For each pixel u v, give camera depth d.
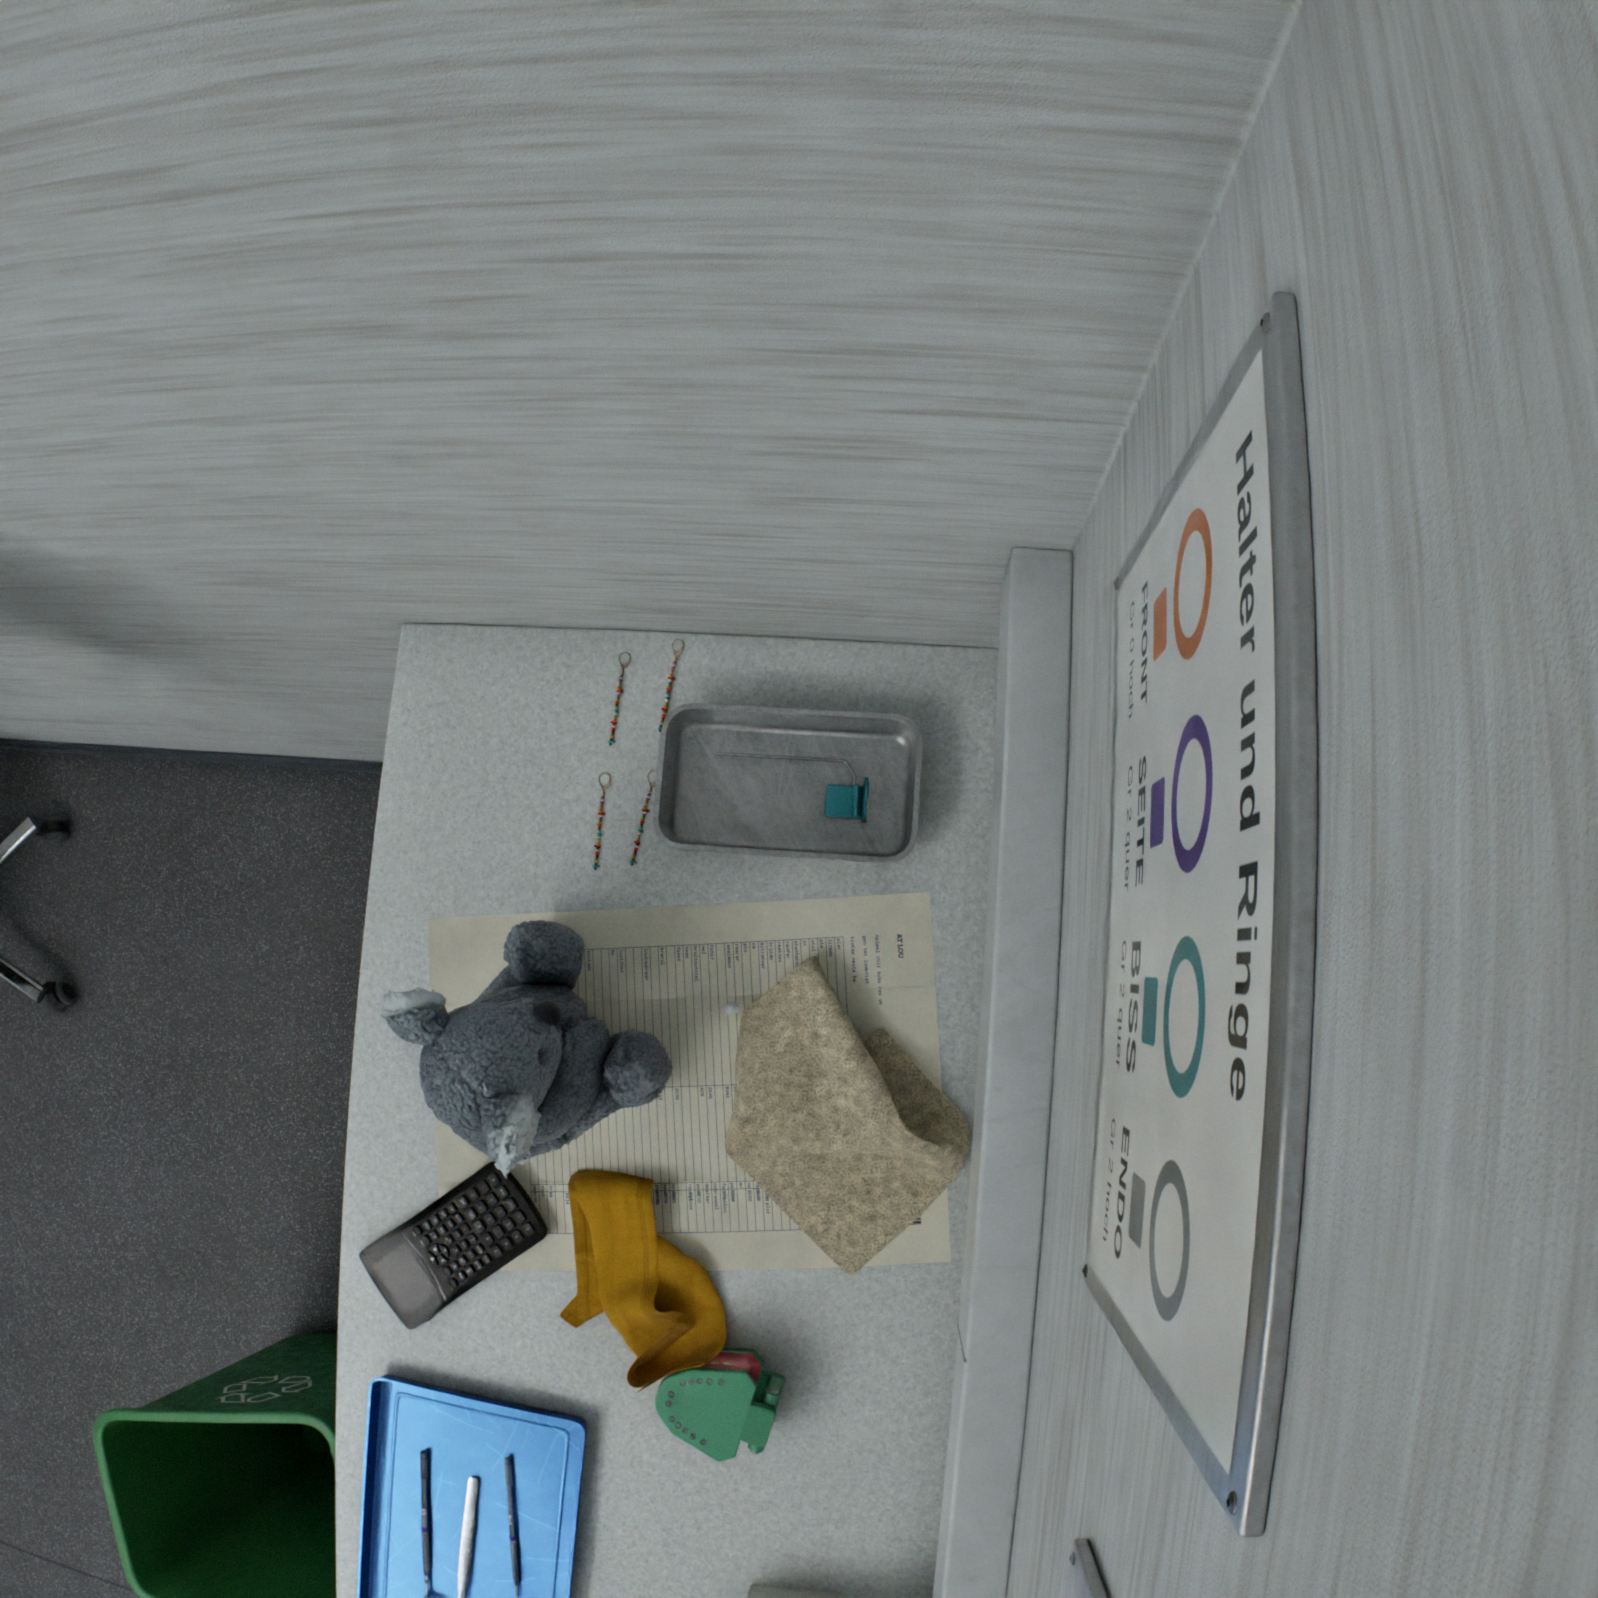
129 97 0.310
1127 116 0.315
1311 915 0.250
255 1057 1.808
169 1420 1.236
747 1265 0.851
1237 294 0.332
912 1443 0.820
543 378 0.514
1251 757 0.288
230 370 0.507
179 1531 1.321
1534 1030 0.153
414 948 0.908
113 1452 1.250
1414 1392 0.173
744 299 0.440
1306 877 0.252
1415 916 0.199
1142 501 0.481
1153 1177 0.356
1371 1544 0.176
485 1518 0.827
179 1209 1.774
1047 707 0.674
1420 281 0.200
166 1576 1.246
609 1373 0.844
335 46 0.296
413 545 0.758
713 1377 0.786
